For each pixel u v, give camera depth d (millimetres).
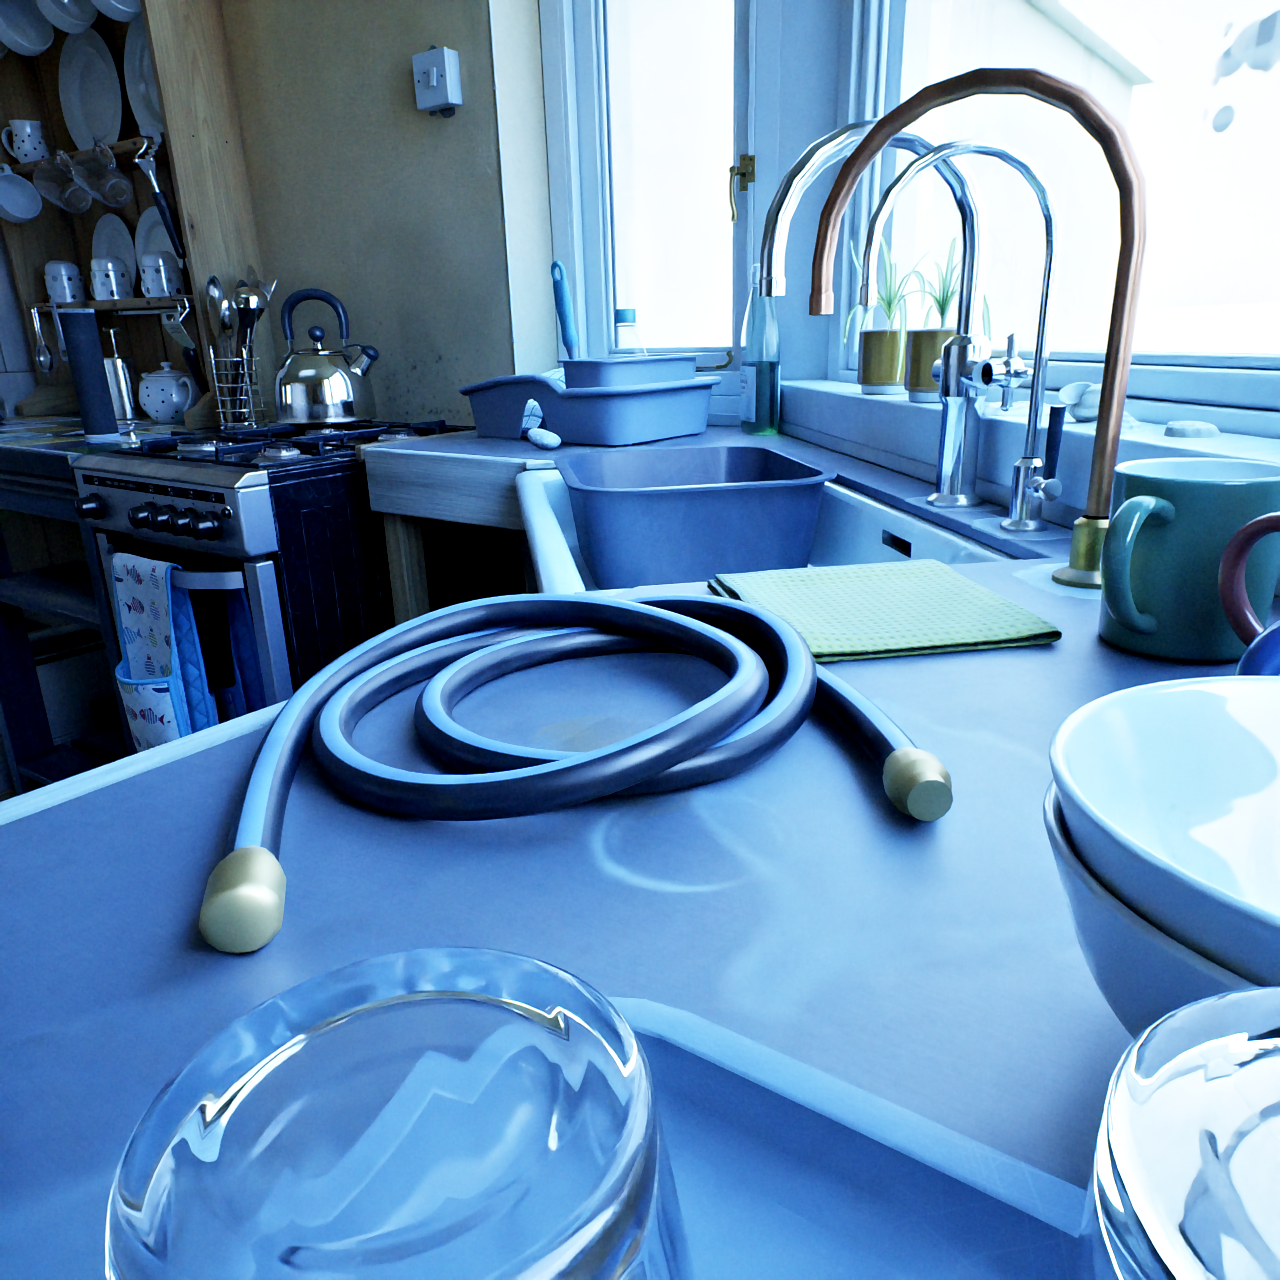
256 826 328
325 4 1912
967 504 939
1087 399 851
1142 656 523
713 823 361
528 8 1757
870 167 1465
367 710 468
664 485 1362
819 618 576
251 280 2101
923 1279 186
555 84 1794
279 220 2161
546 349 1930
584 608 535
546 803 350
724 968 280
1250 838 266
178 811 385
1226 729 269
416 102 1798
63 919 316
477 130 1776
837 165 1521
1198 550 489
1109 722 257
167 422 2347
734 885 321
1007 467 923
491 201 1800
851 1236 194
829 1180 201
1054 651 534
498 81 1726
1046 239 770
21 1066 254
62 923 314
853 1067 243
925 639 537
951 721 446
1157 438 743
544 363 1931
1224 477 540
